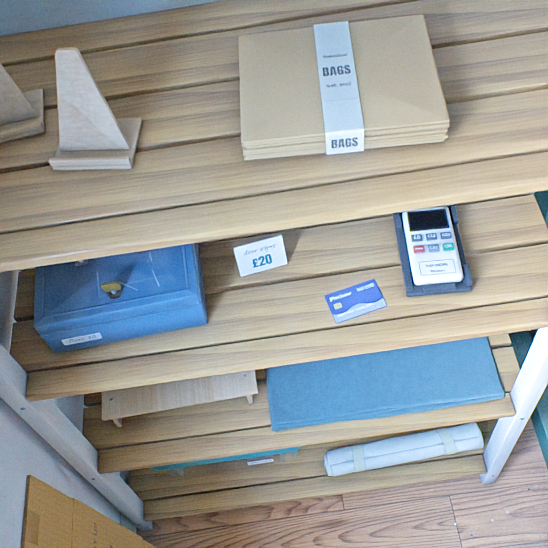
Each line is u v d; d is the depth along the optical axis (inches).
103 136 33.62
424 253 43.77
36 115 35.87
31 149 35.09
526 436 70.57
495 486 68.27
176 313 42.45
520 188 30.84
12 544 43.30
